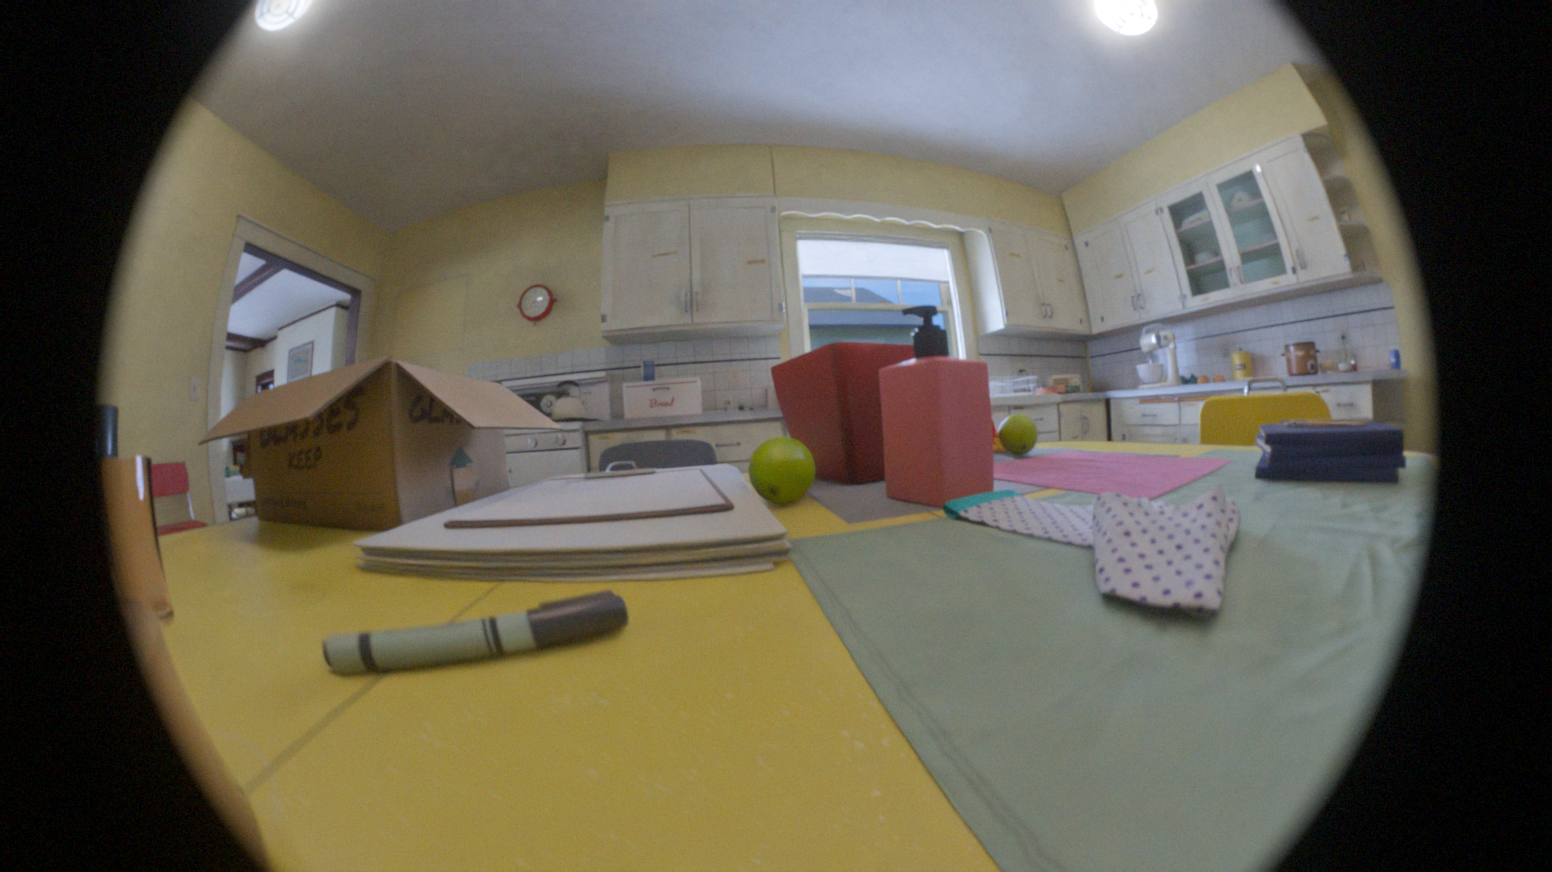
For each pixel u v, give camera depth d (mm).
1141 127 1367
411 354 2154
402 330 2137
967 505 287
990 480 348
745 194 2156
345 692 67
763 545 223
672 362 2404
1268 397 406
